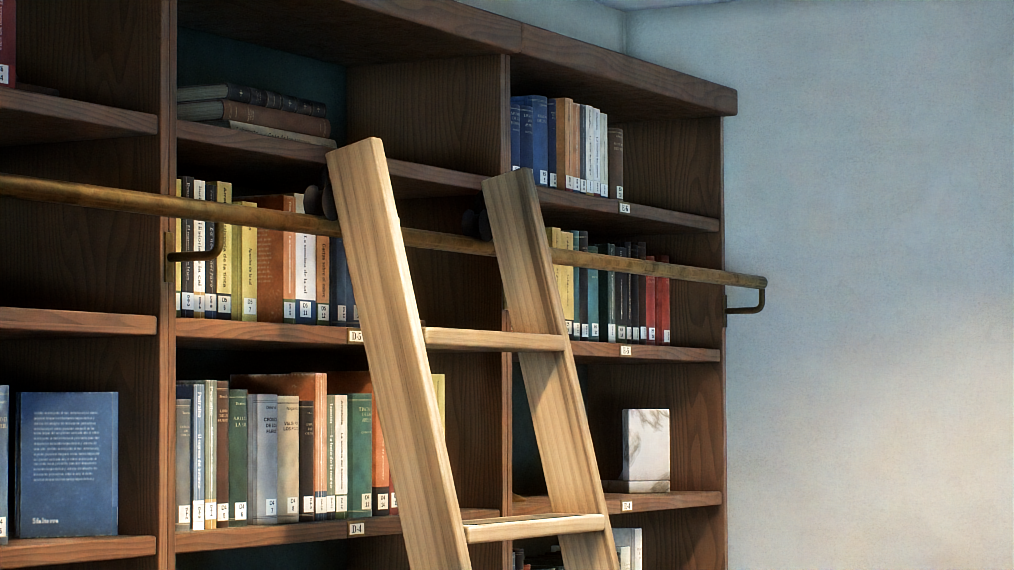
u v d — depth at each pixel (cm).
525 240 318.0
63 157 278.3
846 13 429.7
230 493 288.6
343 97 358.4
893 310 422.5
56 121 258.9
